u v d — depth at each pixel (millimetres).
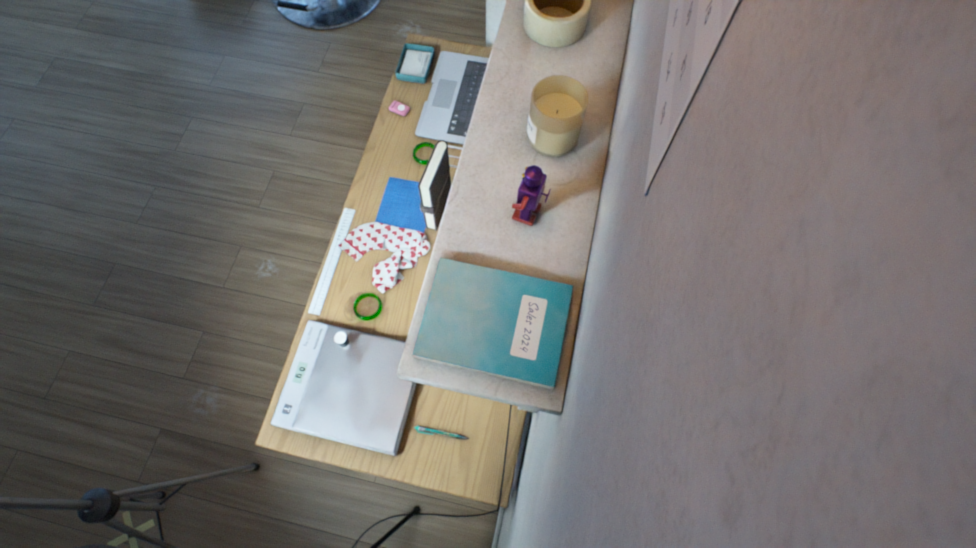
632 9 887
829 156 137
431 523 1908
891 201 108
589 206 749
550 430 752
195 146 2514
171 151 2505
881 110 118
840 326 116
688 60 334
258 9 2833
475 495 1248
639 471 251
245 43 2746
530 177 654
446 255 723
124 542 1894
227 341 2163
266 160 2482
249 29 2781
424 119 1631
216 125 2558
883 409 98
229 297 2233
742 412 156
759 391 148
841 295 118
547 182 764
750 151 195
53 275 2278
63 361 2139
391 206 1533
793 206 151
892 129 113
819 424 116
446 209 749
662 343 259
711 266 211
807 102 156
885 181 111
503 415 1315
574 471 451
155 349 2154
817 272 131
